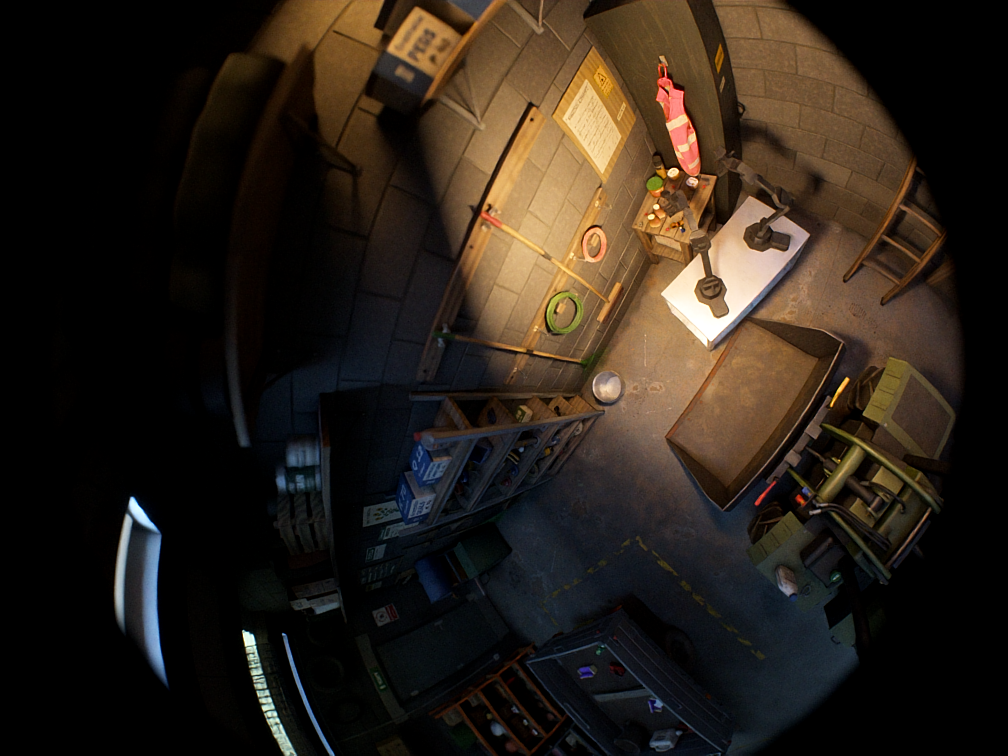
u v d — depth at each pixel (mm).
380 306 871
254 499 871
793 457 770
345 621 1877
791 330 968
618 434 2123
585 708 1113
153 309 329
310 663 1249
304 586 1067
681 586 1433
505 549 2908
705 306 1245
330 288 719
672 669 888
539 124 734
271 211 402
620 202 1299
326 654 1446
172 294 259
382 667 1679
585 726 923
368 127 498
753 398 1300
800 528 626
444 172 718
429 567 2548
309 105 311
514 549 2924
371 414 1110
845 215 629
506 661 2192
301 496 855
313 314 725
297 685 653
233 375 387
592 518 2198
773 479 835
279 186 390
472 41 303
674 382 1793
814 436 700
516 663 2075
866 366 676
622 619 1300
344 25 237
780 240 840
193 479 599
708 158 954
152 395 261
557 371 1945
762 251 955
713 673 881
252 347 493
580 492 2341
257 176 252
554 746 1000
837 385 851
